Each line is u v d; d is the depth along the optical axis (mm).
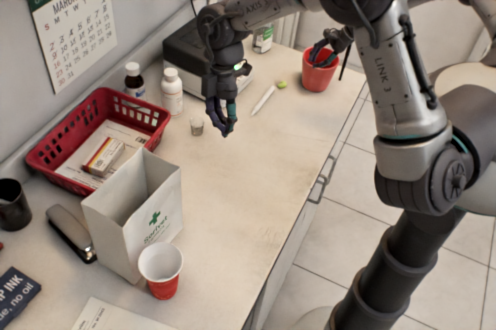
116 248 855
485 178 599
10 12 865
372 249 2095
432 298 1964
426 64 2670
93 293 903
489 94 613
